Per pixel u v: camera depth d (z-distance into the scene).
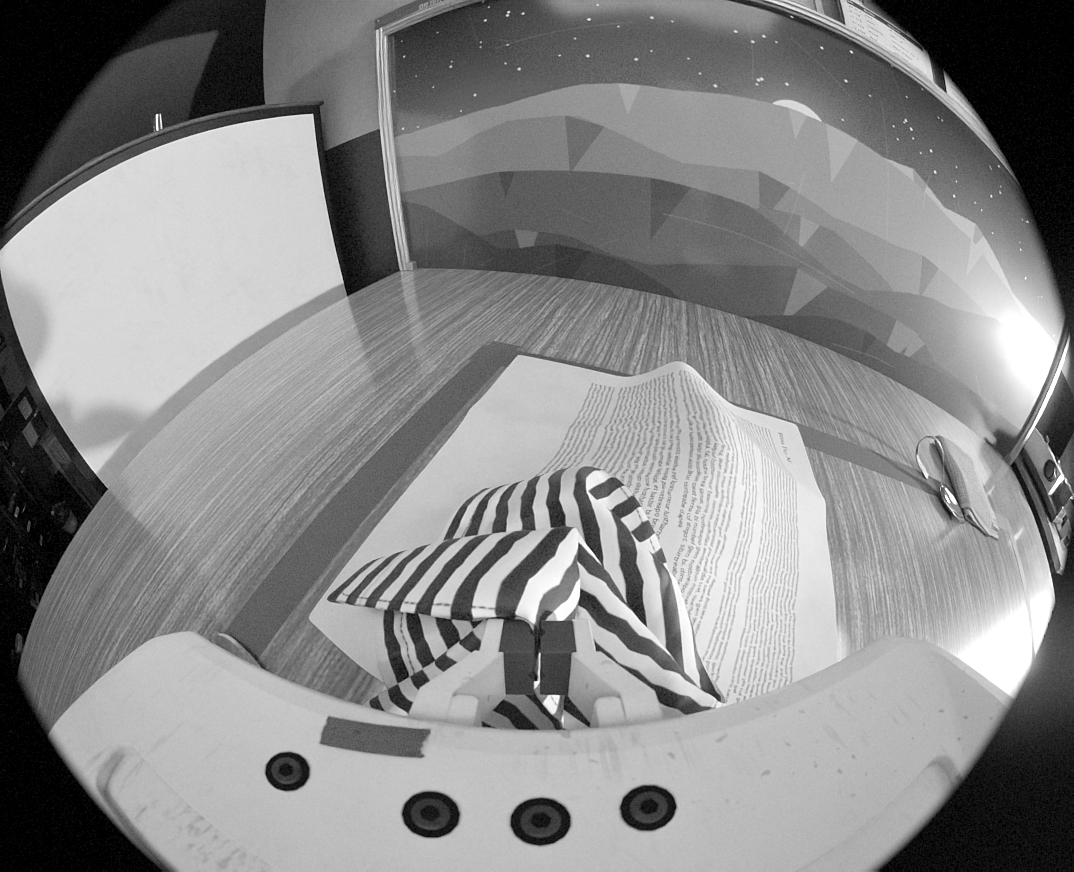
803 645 0.119
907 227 0.187
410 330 0.405
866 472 0.205
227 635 0.123
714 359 0.342
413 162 0.488
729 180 0.326
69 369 0.175
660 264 0.467
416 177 0.510
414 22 0.251
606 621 0.103
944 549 0.121
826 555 0.156
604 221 0.458
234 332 0.537
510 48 0.283
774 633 0.126
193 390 0.473
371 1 0.230
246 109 0.290
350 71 0.394
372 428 0.264
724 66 0.197
